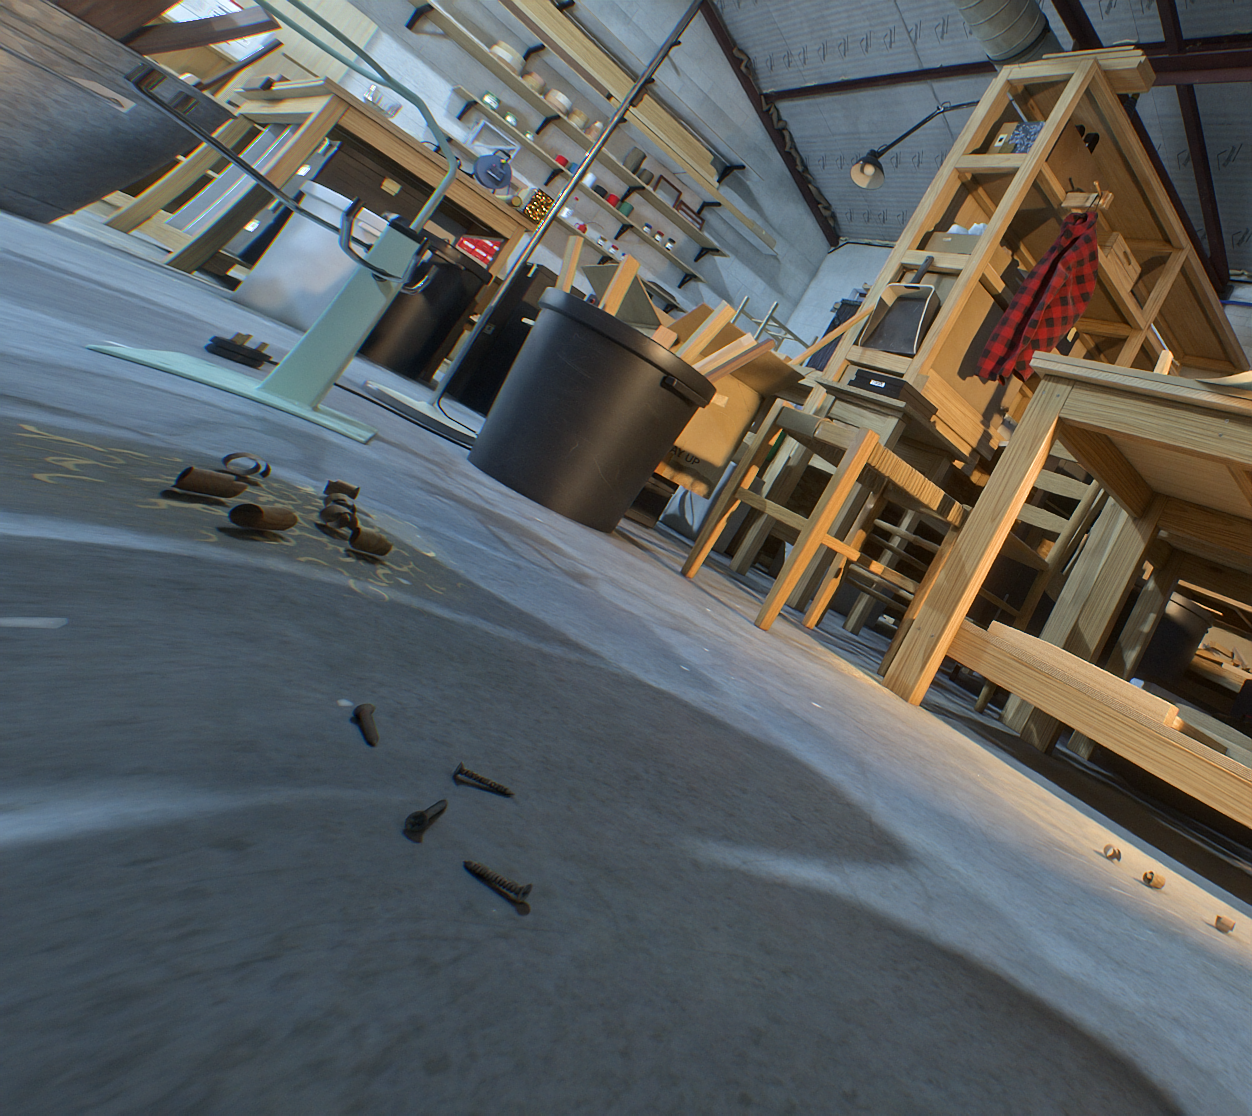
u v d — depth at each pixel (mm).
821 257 8688
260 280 2599
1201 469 1821
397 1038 229
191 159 4115
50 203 2627
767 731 783
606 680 660
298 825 289
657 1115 238
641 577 1346
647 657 817
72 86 2550
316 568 534
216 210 3610
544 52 6057
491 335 3578
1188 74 3856
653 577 1425
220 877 263
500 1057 233
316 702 368
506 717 466
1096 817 1395
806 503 3558
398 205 3349
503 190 6285
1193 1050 512
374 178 3281
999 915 599
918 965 438
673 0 6801
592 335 1560
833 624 2545
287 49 5385
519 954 272
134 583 430
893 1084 311
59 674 346
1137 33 4732
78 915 249
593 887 339
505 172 5912
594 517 1641
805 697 1066
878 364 3261
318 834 287
